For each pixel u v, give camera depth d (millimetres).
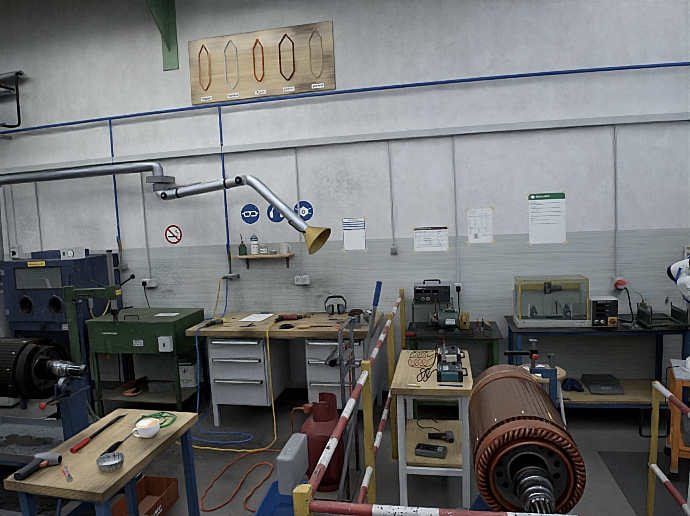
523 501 1416
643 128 3788
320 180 4369
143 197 4729
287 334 3790
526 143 3984
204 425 4090
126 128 4712
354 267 4386
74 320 3068
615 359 4007
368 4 4128
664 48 3694
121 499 2782
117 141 4747
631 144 3819
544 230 4023
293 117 4362
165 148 4647
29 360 2674
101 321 4187
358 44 4180
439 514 1159
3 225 5136
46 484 1738
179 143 4612
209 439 3822
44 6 4774
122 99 4691
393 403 3331
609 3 3743
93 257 4480
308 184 4396
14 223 5074
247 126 4458
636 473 2973
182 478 3243
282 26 4299
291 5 4263
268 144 4372
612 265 3941
